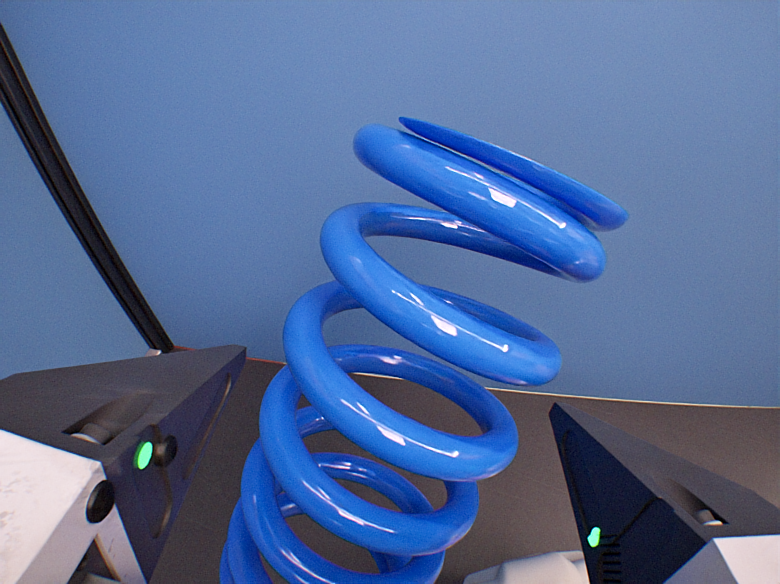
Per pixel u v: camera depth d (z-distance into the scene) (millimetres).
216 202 329
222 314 438
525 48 216
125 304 428
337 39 228
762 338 336
